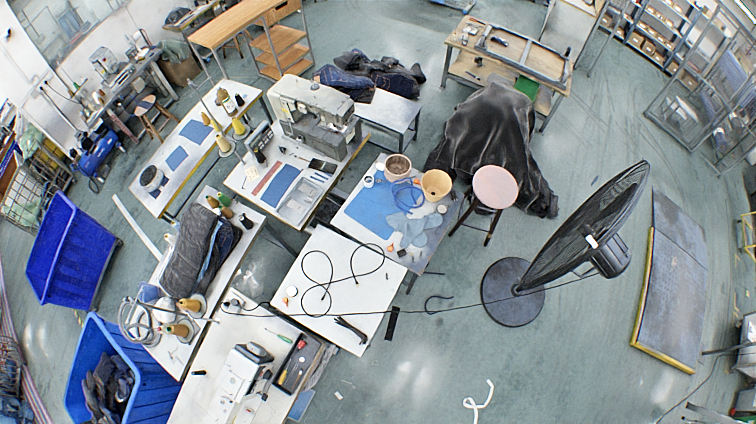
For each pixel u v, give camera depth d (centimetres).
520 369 180.3
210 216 126.1
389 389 179.9
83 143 213.5
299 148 168.1
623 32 348.2
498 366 182.7
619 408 154.2
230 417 92.2
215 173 254.1
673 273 191.6
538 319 194.6
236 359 100.6
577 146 258.8
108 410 104.4
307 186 156.8
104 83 211.3
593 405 160.1
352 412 173.3
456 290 207.1
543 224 225.5
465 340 192.1
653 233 212.1
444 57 312.1
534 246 218.2
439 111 275.5
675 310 176.4
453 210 150.8
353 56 264.6
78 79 198.4
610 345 179.3
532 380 175.9
